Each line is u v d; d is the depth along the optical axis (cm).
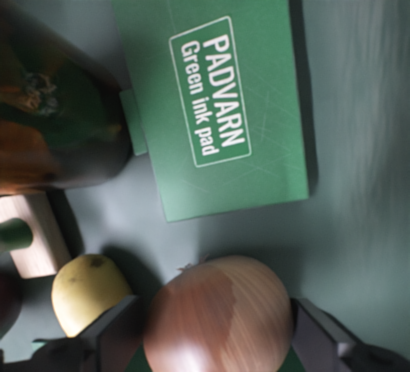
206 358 6.9
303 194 10.2
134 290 15.5
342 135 10.7
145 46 9.9
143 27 9.7
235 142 10.1
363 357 5.2
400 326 12.5
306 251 12.4
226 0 8.9
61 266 14.3
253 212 12.5
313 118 10.7
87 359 6.1
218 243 13.4
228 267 9.0
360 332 13.0
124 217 14.2
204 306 7.5
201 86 9.8
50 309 17.6
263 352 7.2
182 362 7.2
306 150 11.1
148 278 15.0
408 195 10.8
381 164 10.7
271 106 9.5
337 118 10.5
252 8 8.8
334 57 10.0
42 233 13.5
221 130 10.1
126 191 13.7
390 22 9.3
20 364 5.9
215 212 11.2
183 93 10.0
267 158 10.1
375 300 12.4
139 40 9.9
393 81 9.8
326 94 10.4
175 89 10.1
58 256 14.2
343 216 11.6
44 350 5.7
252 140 10.0
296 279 13.0
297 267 12.8
